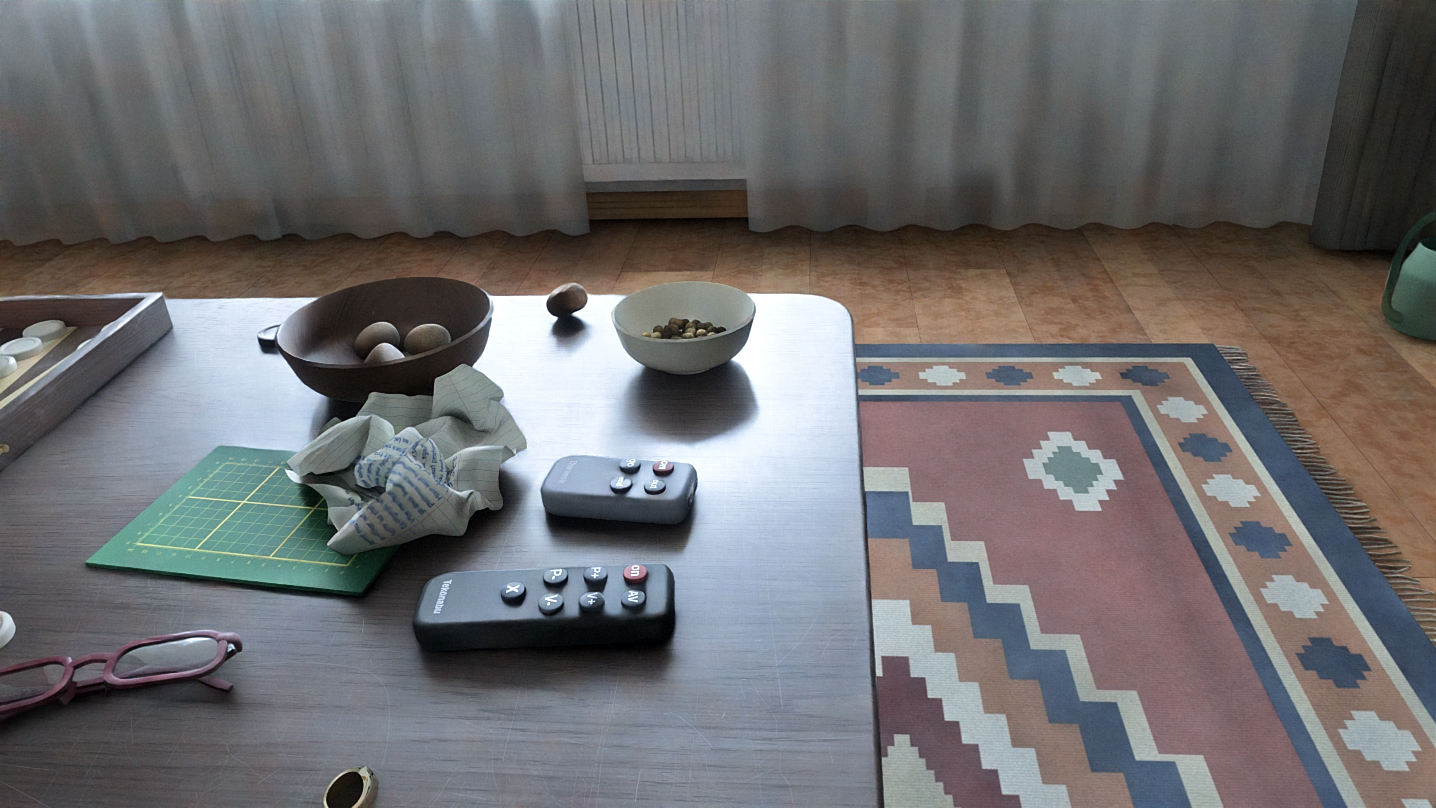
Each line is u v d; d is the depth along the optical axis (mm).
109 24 2113
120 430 746
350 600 568
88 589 585
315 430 734
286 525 628
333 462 650
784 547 593
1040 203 2165
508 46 2081
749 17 2004
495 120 2135
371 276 2170
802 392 751
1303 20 1910
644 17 2065
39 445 732
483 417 705
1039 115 2078
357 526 576
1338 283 1929
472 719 488
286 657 530
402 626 547
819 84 2052
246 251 2340
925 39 2027
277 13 2120
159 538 622
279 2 2080
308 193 2252
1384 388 1581
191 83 2176
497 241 2320
